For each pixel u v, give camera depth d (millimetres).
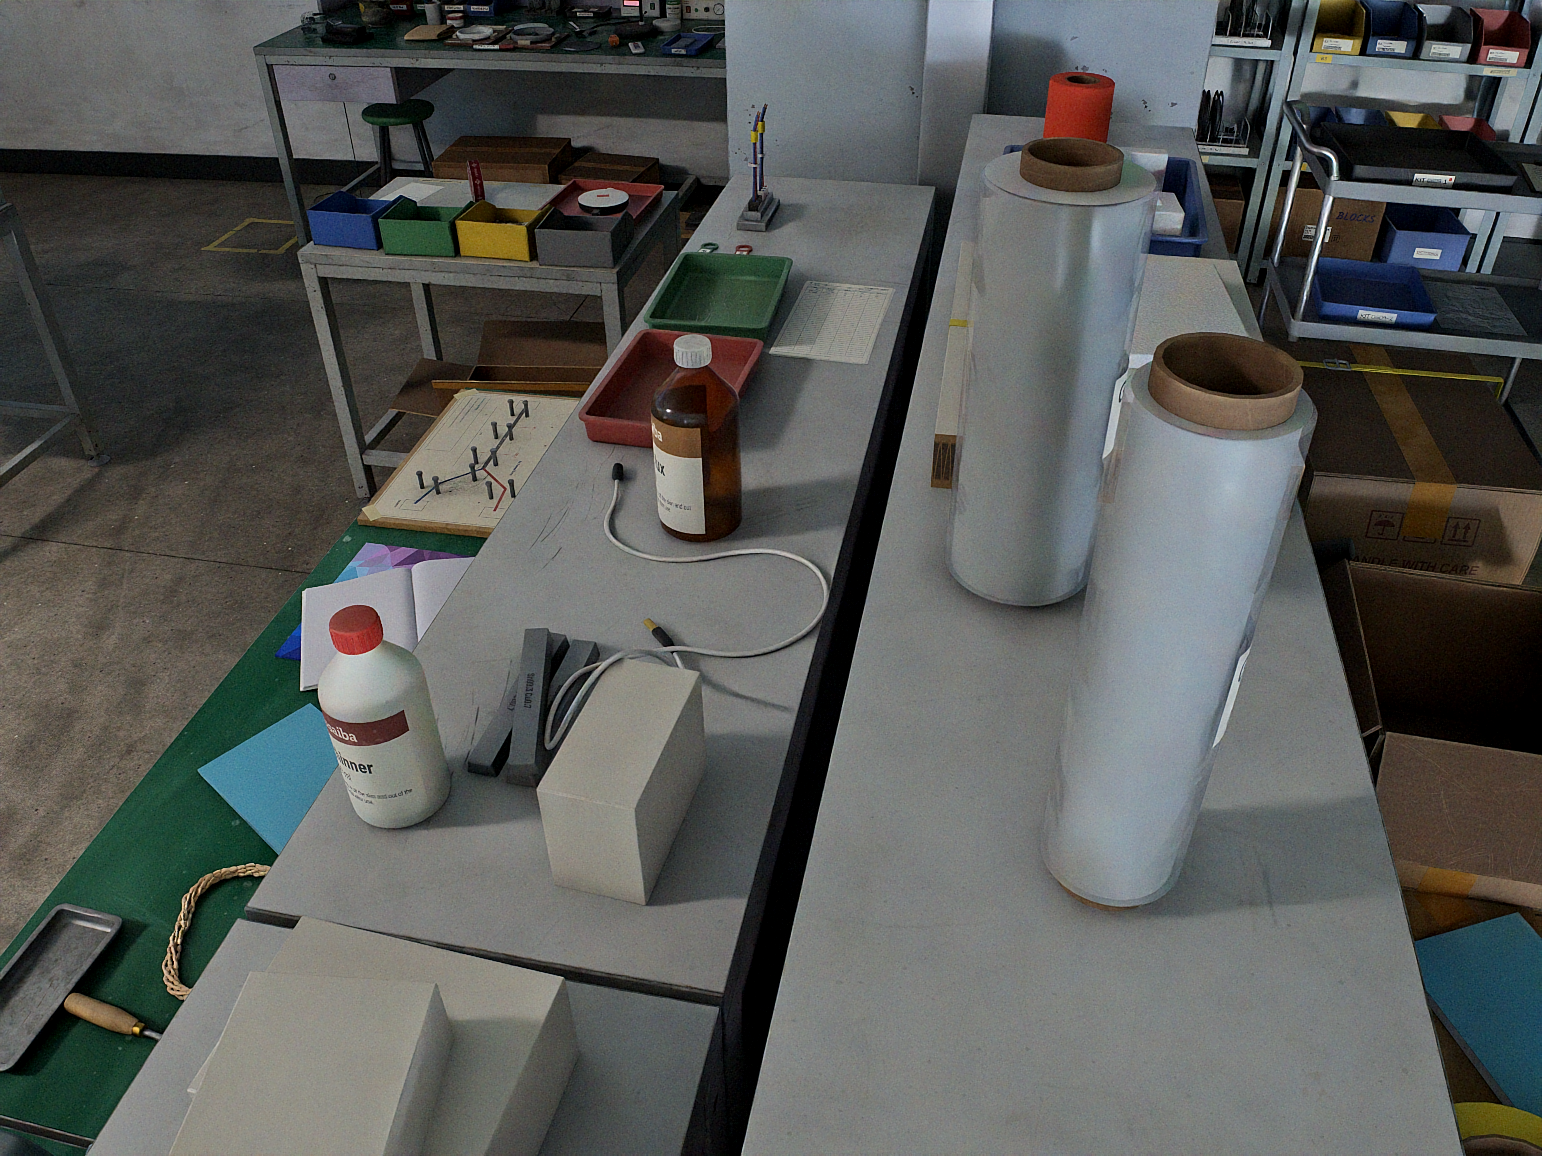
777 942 1110
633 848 686
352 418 3018
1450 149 2914
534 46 4024
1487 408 1513
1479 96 4147
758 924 780
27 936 1169
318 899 720
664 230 2962
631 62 3939
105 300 4307
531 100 4872
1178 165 1298
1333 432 1464
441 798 773
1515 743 1321
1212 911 564
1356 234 4167
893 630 733
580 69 3986
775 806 788
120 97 5207
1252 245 4367
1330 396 1537
